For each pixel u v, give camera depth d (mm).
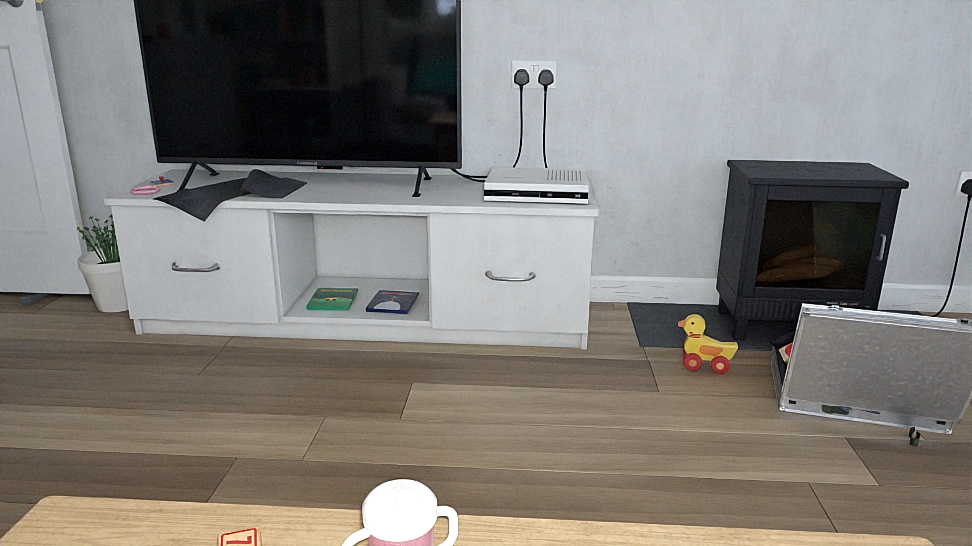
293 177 2412
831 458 1690
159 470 1628
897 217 2444
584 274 2125
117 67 2444
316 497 1541
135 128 2510
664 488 1579
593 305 2564
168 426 1800
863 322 1634
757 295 2218
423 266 2565
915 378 1693
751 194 2118
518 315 2182
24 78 2353
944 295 2509
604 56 2332
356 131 2236
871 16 2243
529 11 2301
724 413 1877
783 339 2052
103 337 2287
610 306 2556
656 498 1546
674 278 2557
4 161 2462
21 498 1532
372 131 2233
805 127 2365
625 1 2273
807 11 2249
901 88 2307
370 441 1744
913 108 2324
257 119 2243
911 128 2345
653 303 2572
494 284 2154
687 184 2452
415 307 2332
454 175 2458
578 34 2315
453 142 2228
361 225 2529
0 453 1686
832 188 2093
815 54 2289
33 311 2479
